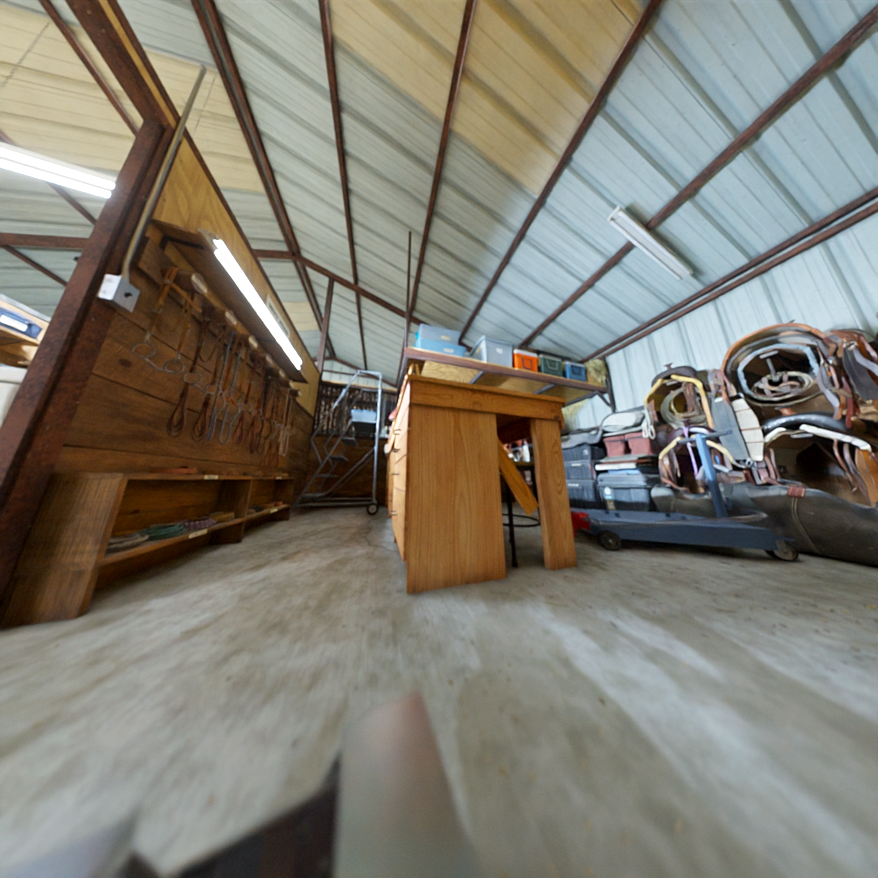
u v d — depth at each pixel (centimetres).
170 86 198.3
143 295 84.6
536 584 80.4
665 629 56.5
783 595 73.6
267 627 56.4
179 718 34.9
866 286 158.7
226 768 28.9
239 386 143.9
